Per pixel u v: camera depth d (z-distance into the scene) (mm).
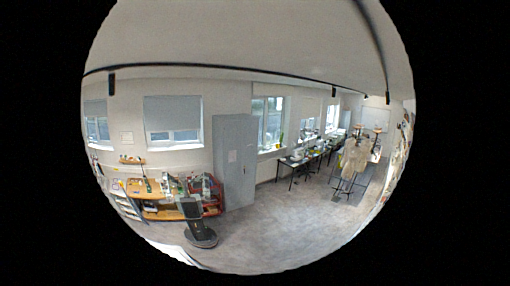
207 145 2783
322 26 323
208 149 2800
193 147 2624
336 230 1513
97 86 1377
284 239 1722
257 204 2932
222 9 288
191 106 2601
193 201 1361
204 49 660
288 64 984
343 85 2209
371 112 4850
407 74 312
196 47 616
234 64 1112
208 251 1316
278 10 283
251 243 1677
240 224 2235
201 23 362
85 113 1116
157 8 224
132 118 1949
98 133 1526
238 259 1192
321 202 2715
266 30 420
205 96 2675
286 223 2208
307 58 739
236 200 2715
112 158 1639
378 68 556
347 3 170
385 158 3827
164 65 894
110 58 476
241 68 1226
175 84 2350
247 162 2752
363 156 2439
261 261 1126
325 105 5007
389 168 1979
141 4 175
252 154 2795
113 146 1684
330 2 195
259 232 1997
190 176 2475
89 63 297
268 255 1299
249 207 2817
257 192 3428
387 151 3804
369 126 4924
